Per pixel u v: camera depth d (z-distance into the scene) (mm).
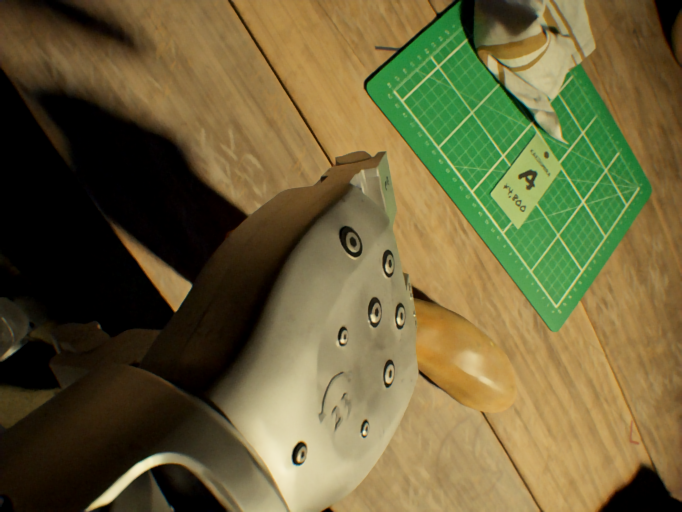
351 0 349
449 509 396
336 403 105
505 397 354
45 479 59
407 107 366
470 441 402
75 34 279
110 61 287
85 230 1053
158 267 303
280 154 332
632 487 494
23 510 55
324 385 101
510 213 406
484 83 394
